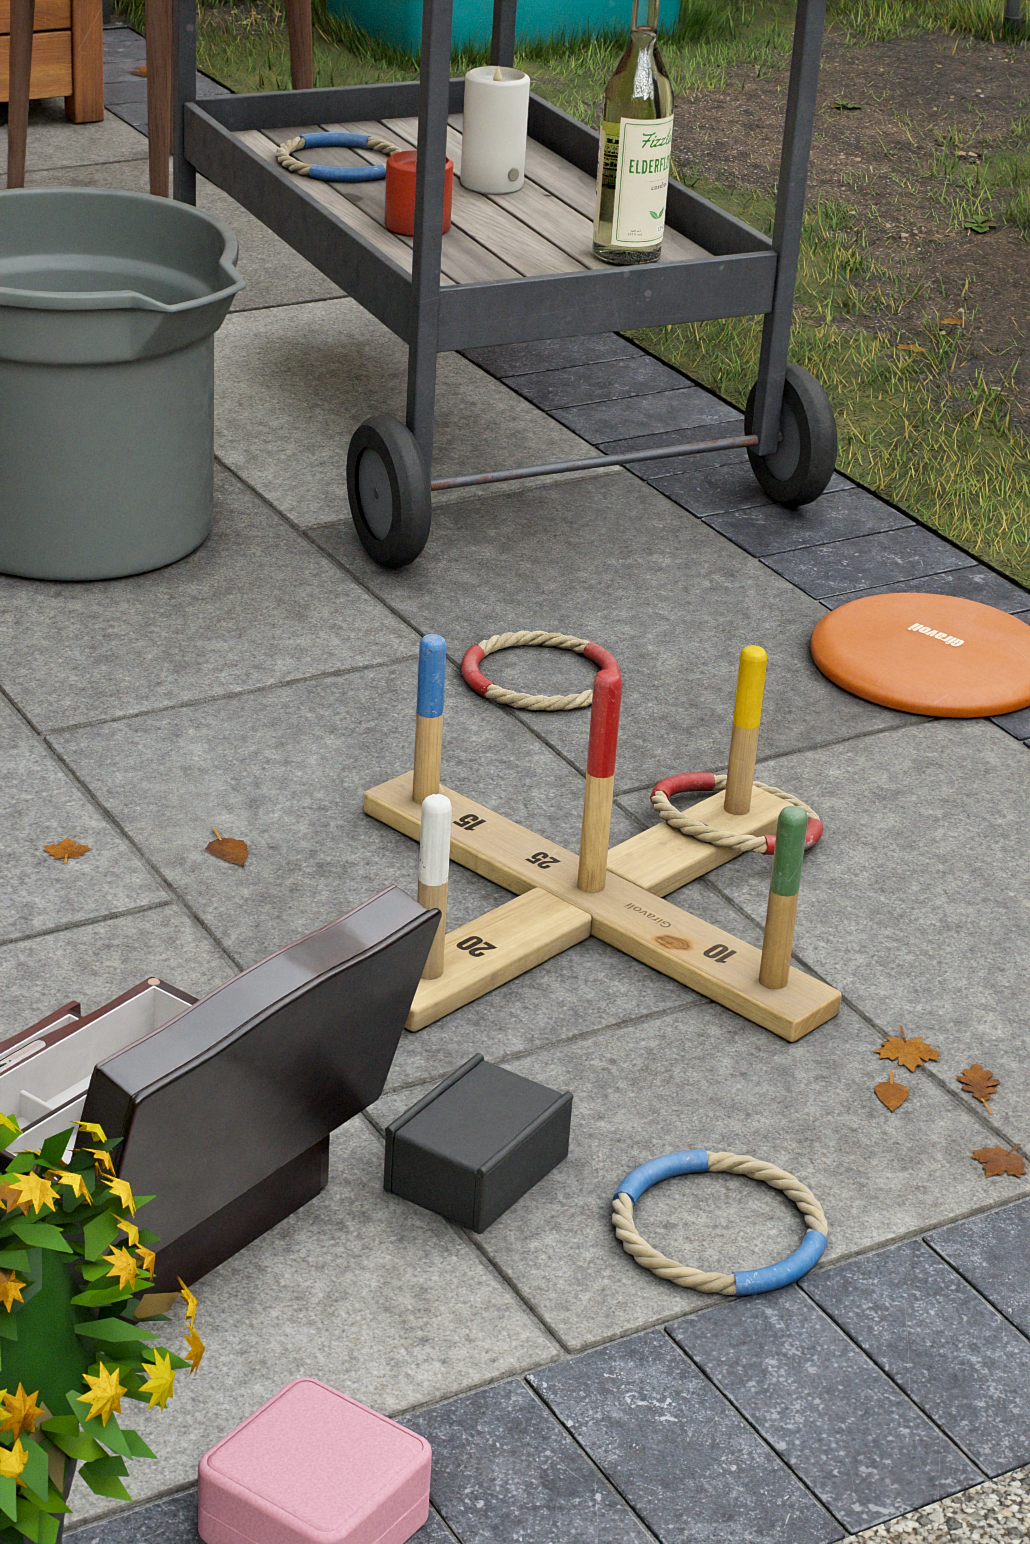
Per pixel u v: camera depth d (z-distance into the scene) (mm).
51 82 3971
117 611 2654
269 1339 1767
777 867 2062
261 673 2560
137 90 4182
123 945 2152
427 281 2647
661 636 2675
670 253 2921
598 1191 1918
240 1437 1608
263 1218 1850
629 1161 1950
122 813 2327
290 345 3293
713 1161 1937
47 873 2237
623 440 3099
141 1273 1498
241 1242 1839
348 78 4293
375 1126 1972
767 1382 1759
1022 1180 1957
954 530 2926
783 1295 1834
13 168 3706
